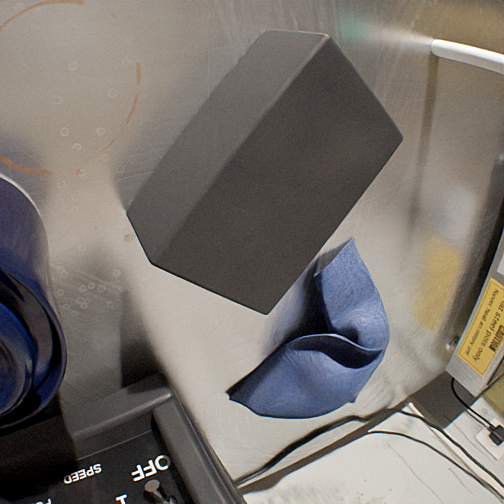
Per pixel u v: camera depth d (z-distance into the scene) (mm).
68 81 171
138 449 255
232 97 194
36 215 187
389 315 441
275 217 202
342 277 333
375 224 344
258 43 204
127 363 282
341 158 205
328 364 351
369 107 197
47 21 149
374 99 196
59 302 229
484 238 489
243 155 175
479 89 332
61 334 141
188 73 202
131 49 180
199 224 182
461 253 468
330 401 348
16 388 131
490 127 372
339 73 177
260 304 229
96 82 179
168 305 275
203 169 181
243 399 377
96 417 250
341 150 202
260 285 221
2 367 127
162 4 174
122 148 205
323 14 219
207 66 205
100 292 242
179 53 193
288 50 179
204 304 291
